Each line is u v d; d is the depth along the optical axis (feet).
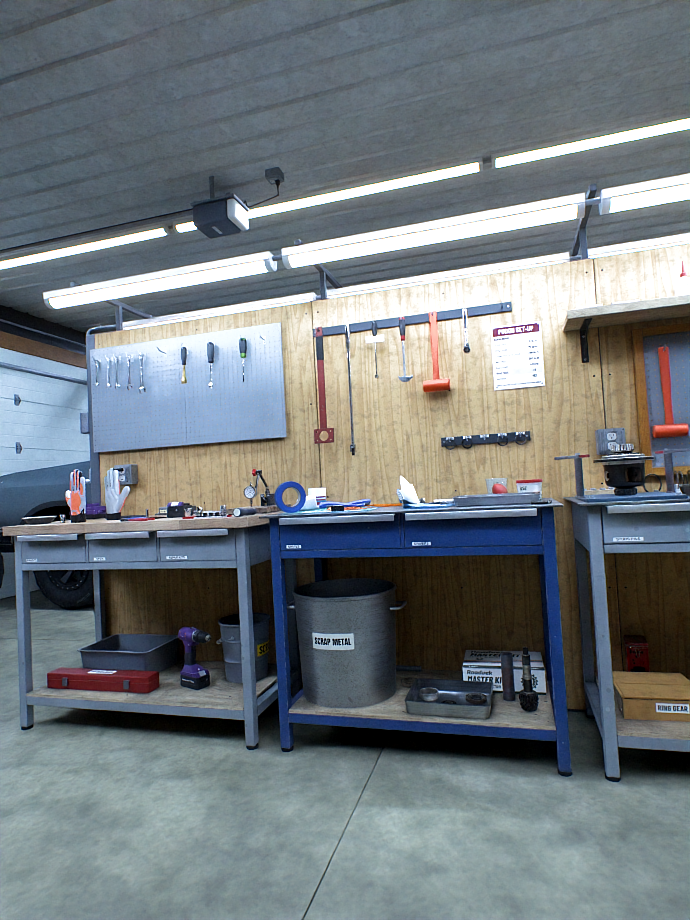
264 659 8.281
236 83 10.089
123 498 8.356
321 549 6.988
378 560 8.559
